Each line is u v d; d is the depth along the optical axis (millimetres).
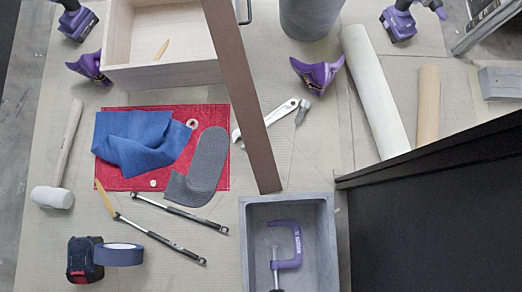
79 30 821
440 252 343
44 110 813
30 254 729
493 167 257
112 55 727
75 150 790
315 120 816
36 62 848
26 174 777
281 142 803
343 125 815
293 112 820
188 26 861
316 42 865
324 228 671
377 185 561
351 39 785
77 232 745
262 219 758
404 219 445
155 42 850
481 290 270
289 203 749
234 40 593
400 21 808
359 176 596
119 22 769
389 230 501
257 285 723
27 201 758
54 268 724
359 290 658
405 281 433
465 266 294
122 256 634
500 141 213
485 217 267
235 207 767
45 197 708
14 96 824
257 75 841
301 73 766
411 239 420
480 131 235
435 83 782
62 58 848
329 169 790
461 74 854
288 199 645
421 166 339
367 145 804
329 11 702
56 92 825
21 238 737
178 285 724
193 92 828
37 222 747
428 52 867
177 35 855
